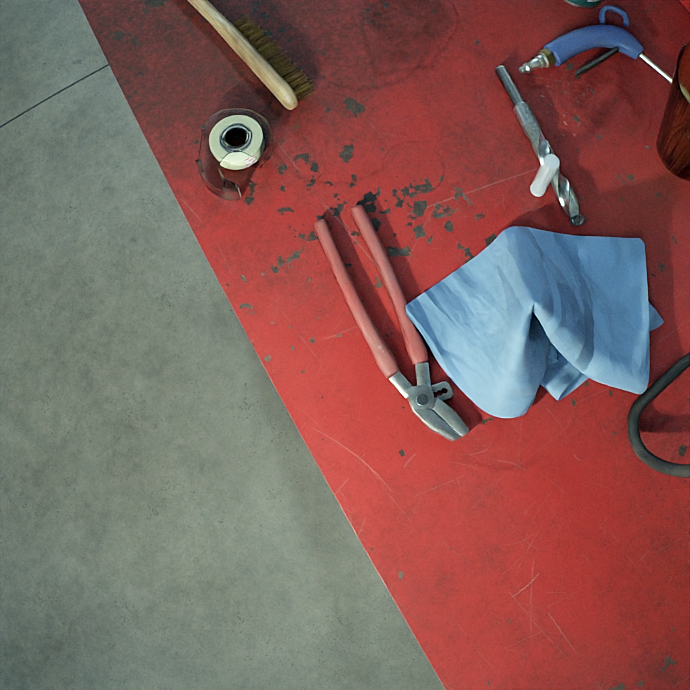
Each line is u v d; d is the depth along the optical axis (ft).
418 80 2.693
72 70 6.050
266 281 2.540
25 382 5.496
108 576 5.206
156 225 5.733
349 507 2.391
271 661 5.083
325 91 2.686
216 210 2.594
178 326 5.571
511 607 2.320
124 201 5.779
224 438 5.404
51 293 5.635
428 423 2.403
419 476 2.409
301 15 2.760
